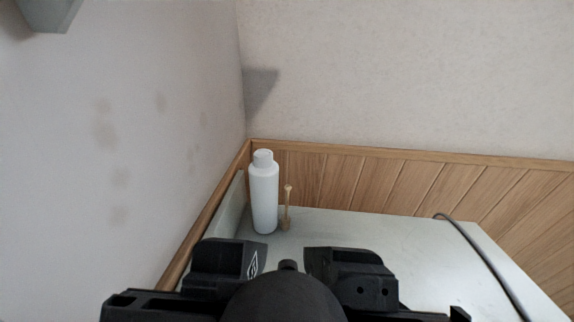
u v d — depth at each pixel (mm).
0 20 77
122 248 142
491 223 554
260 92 413
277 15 337
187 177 222
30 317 93
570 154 430
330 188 534
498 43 332
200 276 98
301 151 473
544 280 688
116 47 126
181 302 90
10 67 81
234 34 337
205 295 93
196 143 236
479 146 438
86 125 111
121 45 129
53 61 94
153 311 82
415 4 313
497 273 296
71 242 108
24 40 84
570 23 309
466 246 343
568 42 323
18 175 85
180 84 196
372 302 87
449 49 342
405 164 470
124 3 129
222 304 90
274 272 79
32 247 92
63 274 106
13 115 83
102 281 129
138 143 149
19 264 88
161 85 169
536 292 280
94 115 115
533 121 398
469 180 480
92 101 114
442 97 387
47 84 93
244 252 108
